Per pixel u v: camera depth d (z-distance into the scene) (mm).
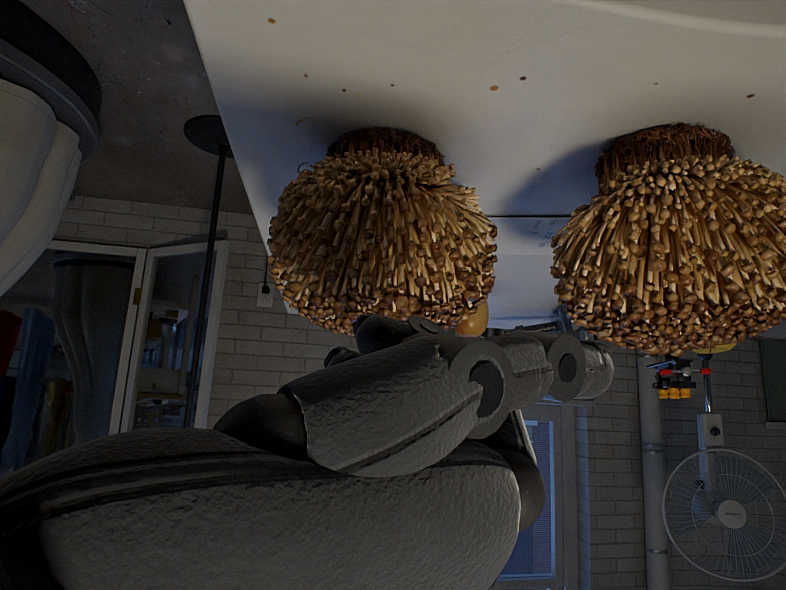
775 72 255
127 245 2344
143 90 1534
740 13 230
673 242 277
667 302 274
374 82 279
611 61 253
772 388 2795
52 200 1362
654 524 2477
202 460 76
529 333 144
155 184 2197
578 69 260
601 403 2672
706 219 257
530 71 264
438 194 295
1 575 58
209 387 2007
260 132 334
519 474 117
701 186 259
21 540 61
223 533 71
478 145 338
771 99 275
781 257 259
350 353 170
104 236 2331
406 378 102
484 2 221
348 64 265
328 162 297
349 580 82
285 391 101
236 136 340
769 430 2856
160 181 2166
